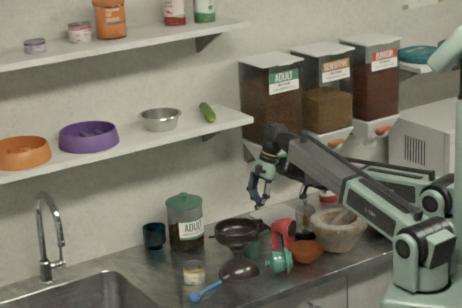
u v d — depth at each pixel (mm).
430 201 2691
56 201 3089
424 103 3930
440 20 3859
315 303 3059
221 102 3355
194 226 3198
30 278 3100
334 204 3570
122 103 3133
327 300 3086
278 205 3547
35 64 2674
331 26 3547
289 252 2996
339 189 2654
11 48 2841
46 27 2917
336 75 3352
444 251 2410
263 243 3261
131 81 3131
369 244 3201
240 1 3291
